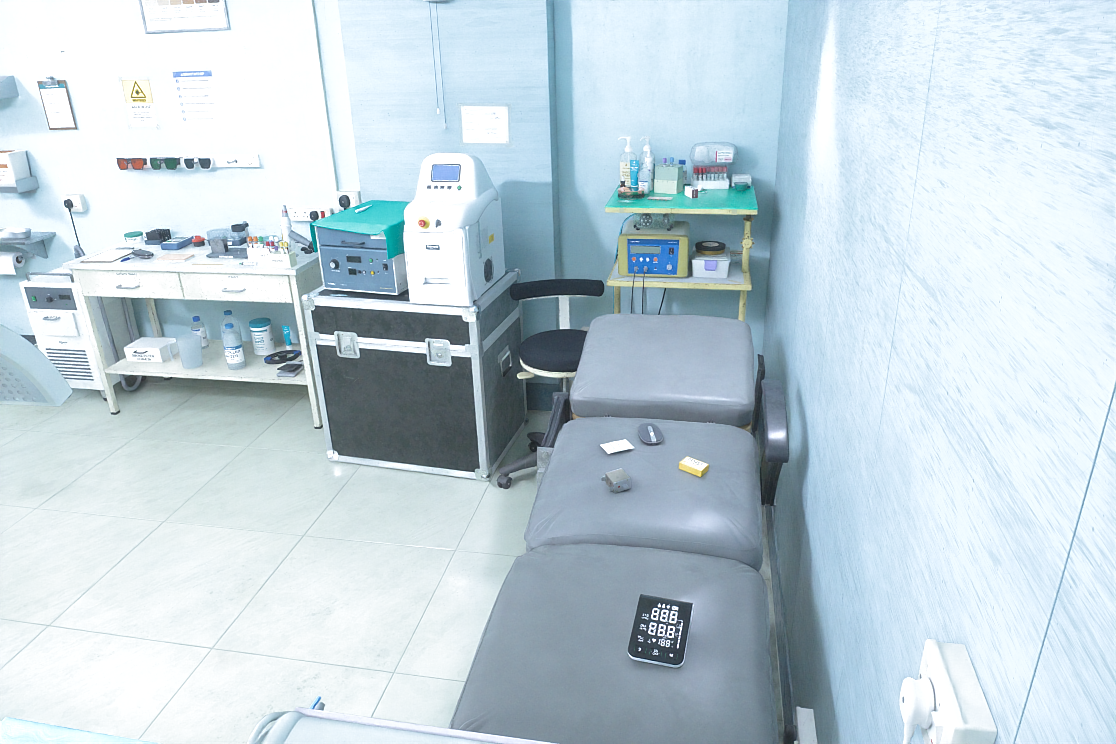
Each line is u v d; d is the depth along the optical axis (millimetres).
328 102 3625
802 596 1933
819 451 1781
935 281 933
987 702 700
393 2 3254
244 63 3625
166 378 4338
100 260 3644
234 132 3767
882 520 1141
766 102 3281
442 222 2852
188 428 3795
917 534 956
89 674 2318
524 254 3582
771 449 1918
